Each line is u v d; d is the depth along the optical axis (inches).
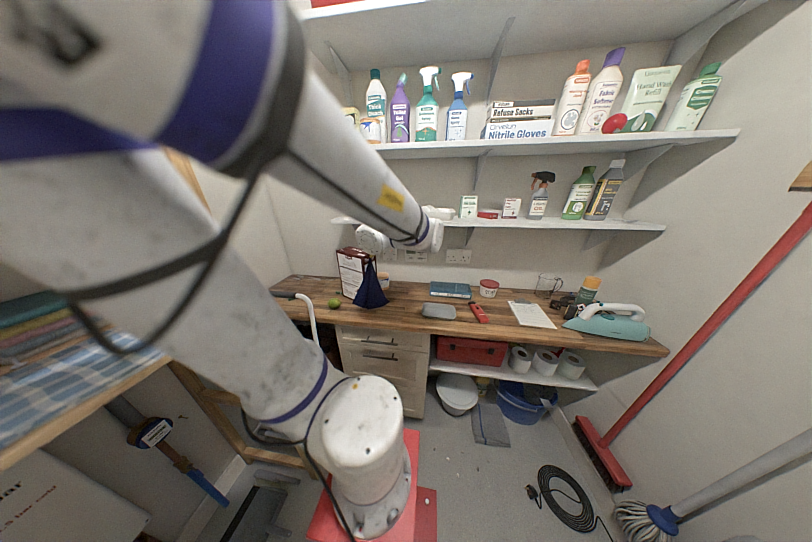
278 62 4.21
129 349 5.06
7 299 17.64
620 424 32.60
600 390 38.82
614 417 35.74
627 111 26.88
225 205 35.93
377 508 14.83
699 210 26.11
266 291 11.38
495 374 42.03
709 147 25.52
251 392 11.44
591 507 36.89
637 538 27.71
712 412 23.88
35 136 4.60
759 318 20.94
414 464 19.51
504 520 35.64
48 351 15.61
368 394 15.05
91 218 5.47
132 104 3.48
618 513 33.53
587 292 33.38
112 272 6.10
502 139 26.29
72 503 19.19
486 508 36.97
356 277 37.66
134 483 26.36
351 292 40.62
